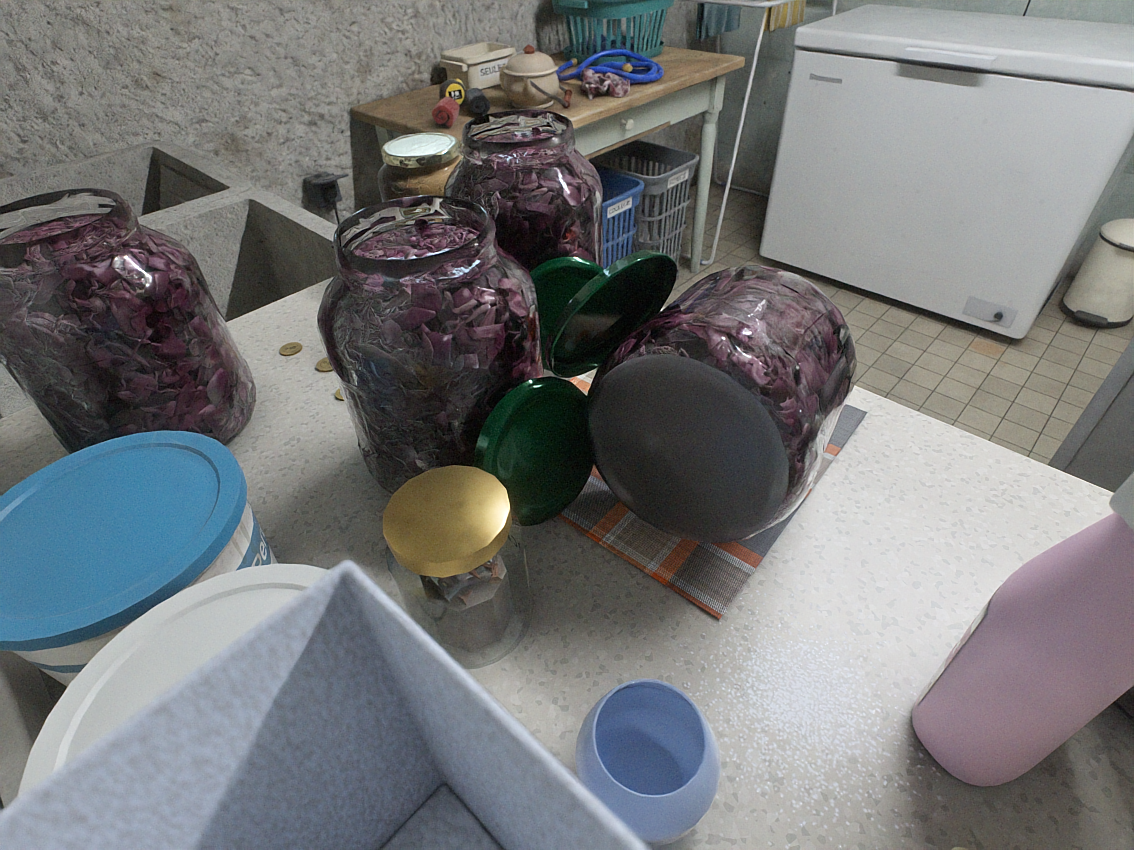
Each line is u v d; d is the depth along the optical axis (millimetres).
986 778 307
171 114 1471
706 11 2211
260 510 475
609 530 445
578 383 575
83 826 123
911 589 404
